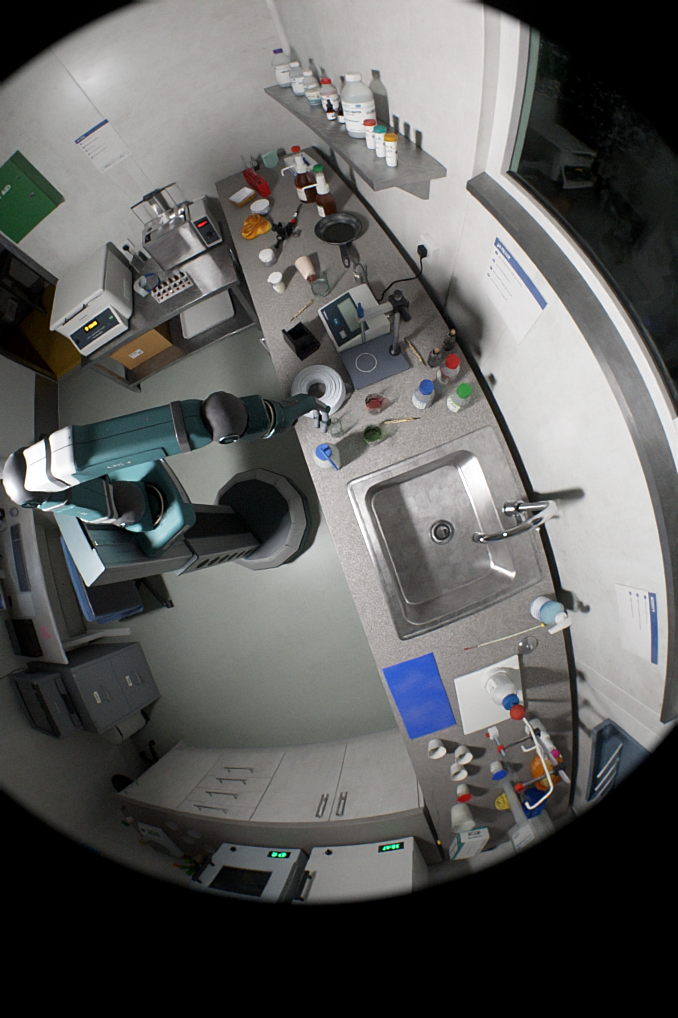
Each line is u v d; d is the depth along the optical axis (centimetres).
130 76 72.1
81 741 133.3
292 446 203.4
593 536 60.7
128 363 218.6
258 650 178.3
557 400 65.1
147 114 98.4
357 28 41.0
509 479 90.4
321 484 102.9
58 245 147.6
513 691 61.4
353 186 137.6
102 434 41.3
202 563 115.5
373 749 125.9
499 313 76.4
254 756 141.8
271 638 178.8
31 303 280.2
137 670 176.0
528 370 74.0
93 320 162.5
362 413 105.2
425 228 94.2
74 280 156.9
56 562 211.8
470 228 69.5
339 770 113.6
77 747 125.9
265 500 172.9
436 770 69.4
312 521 190.7
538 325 61.9
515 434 94.2
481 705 72.6
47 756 97.2
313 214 130.4
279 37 74.5
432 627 85.3
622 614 47.1
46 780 79.4
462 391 86.5
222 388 223.0
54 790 77.4
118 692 148.8
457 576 102.4
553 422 69.9
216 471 210.2
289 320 118.7
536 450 83.2
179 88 90.6
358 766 113.4
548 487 81.1
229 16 55.5
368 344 108.0
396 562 108.3
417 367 104.8
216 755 145.9
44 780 78.0
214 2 44.4
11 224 104.7
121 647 179.2
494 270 68.9
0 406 186.8
